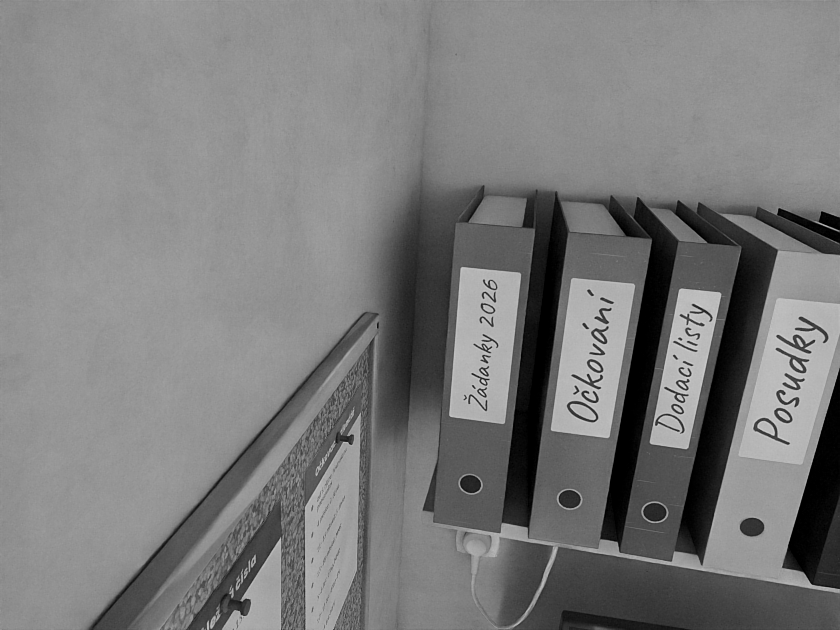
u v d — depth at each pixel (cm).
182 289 27.8
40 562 21.0
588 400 58.5
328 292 48.9
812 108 73.1
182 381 28.7
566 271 55.1
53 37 19.0
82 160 20.8
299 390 43.8
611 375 57.4
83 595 23.4
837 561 58.7
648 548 62.0
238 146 31.6
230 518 31.6
